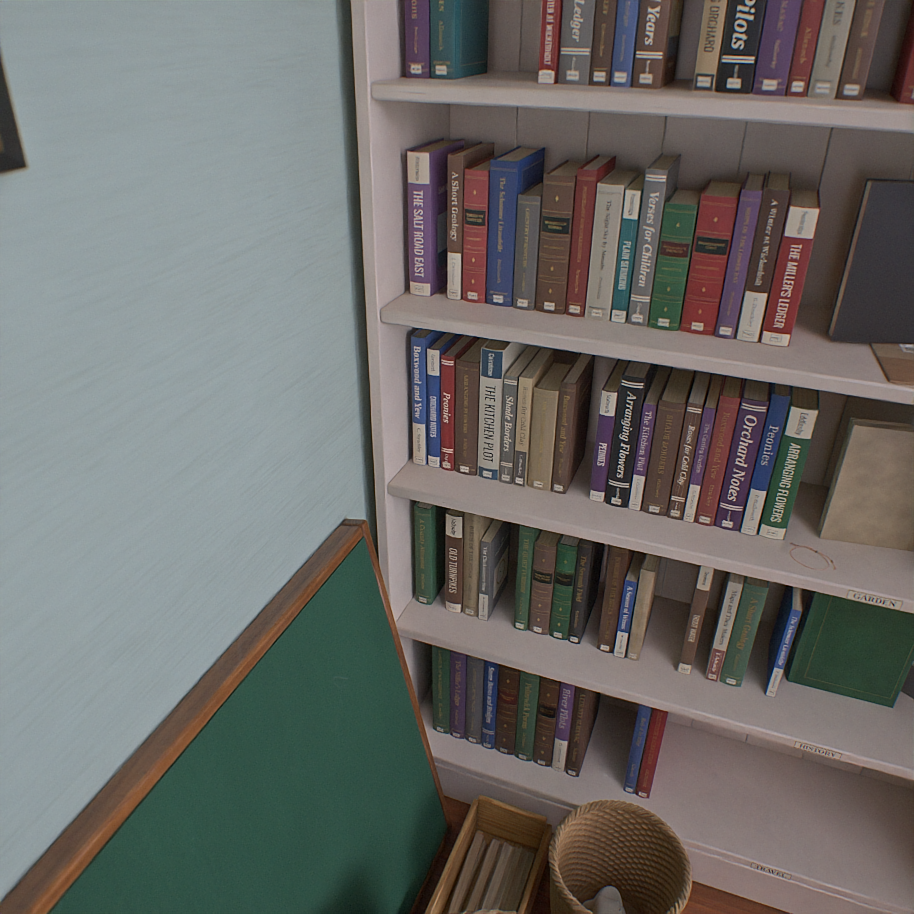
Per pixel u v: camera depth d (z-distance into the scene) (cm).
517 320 116.2
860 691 136.2
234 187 89.0
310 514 122.0
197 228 84.5
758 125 114.3
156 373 82.9
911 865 146.4
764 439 115.8
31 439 69.2
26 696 74.3
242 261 93.1
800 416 112.2
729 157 117.8
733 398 114.4
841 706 135.8
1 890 75.6
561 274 115.5
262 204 94.6
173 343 84.5
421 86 101.5
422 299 124.0
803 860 147.5
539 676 154.2
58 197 66.8
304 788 115.8
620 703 179.8
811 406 112.7
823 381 100.4
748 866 148.8
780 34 91.0
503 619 154.9
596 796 159.9
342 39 103.8
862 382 98.8
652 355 107.4
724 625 134.2
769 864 146.9
